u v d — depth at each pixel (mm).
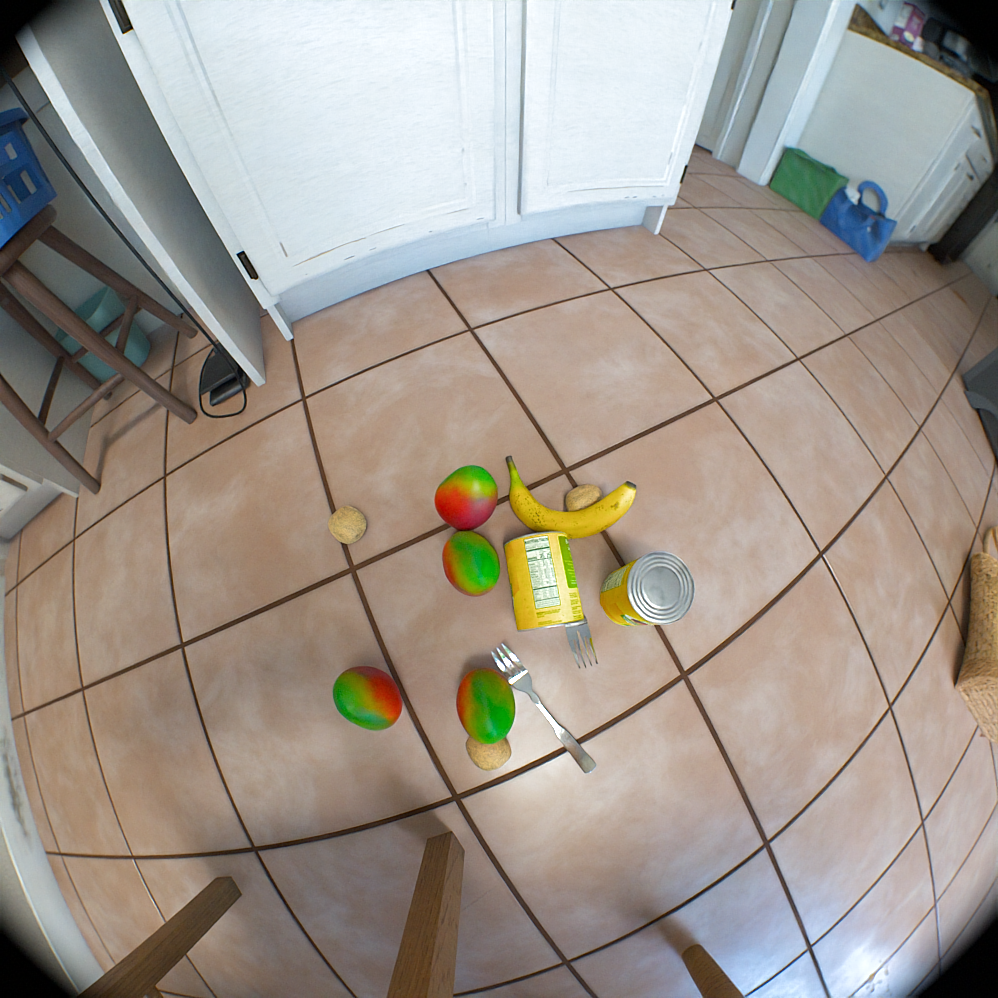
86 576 421
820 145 770
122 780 288
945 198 601
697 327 606
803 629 385
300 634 404
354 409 535
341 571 439
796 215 948
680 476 481
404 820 314
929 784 235
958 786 208
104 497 485
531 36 260
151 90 146
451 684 383
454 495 400
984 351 732
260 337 611
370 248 498
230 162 274
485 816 318
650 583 327
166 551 445
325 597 423
